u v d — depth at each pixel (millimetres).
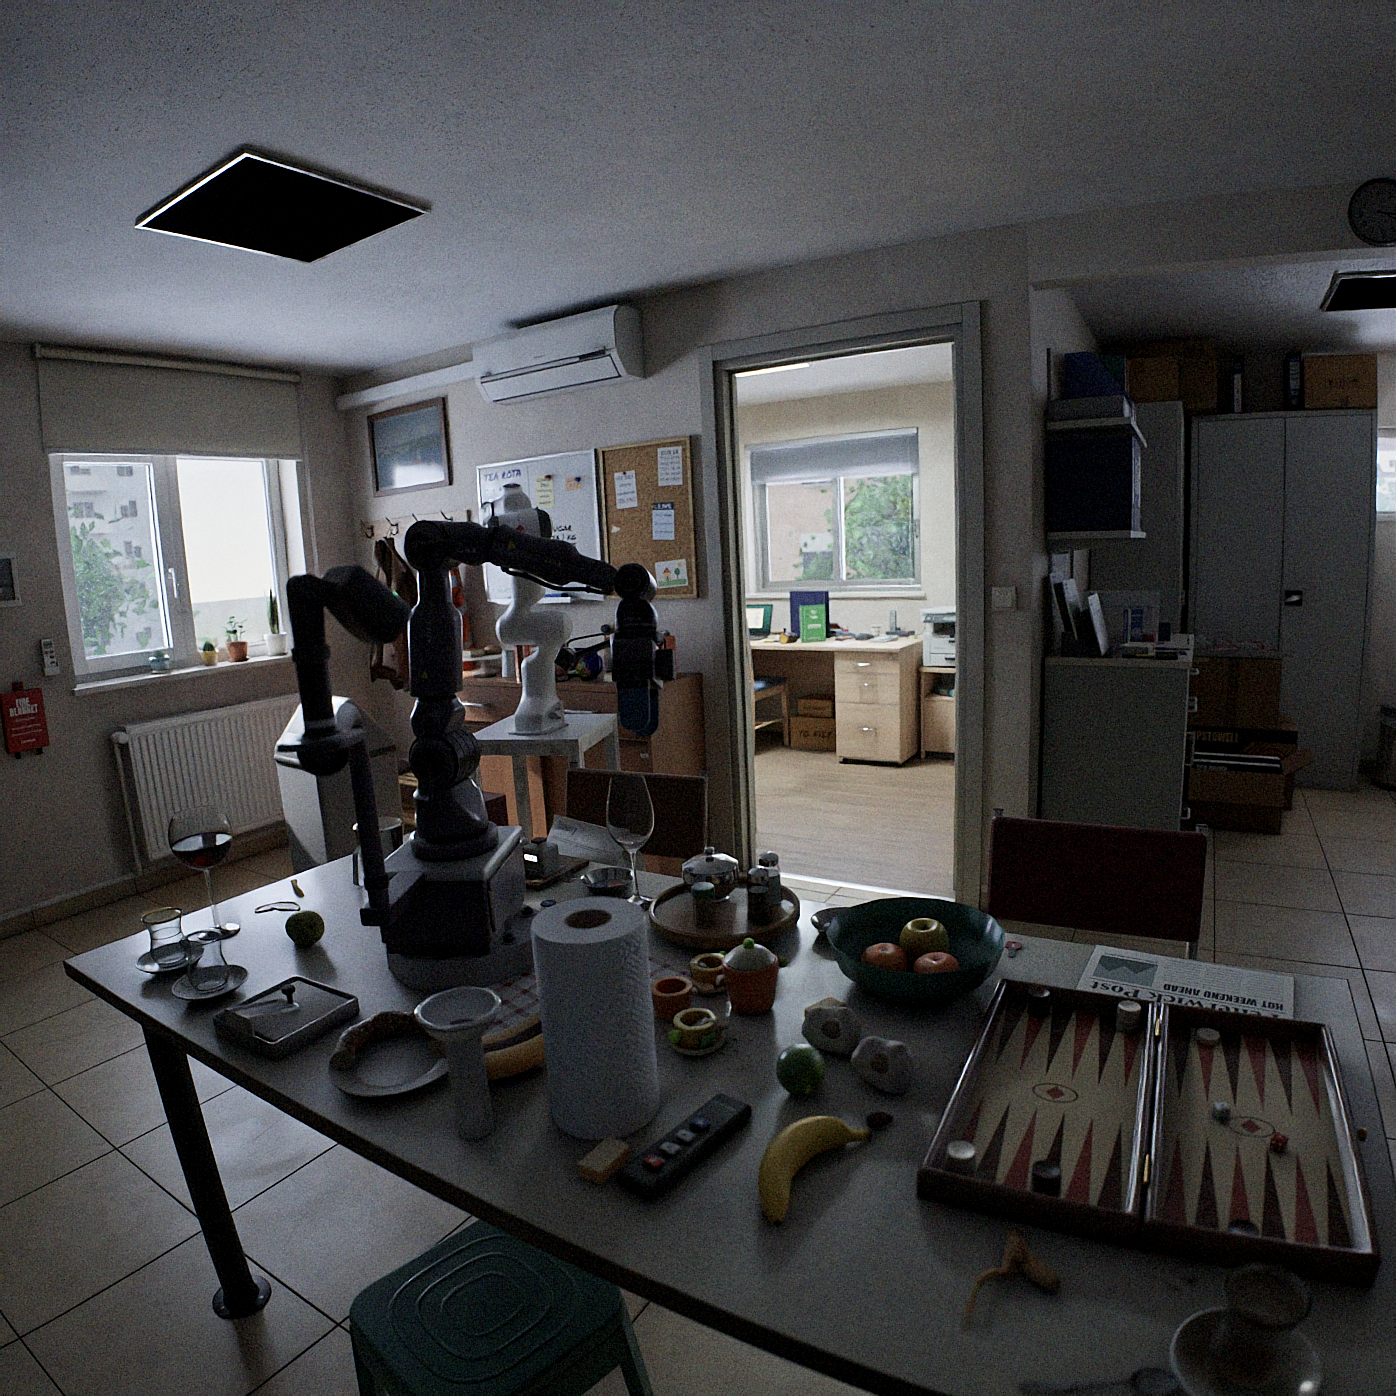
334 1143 1921
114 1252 1511
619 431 3522
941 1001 1087
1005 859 1602
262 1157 1859
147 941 1348
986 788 3022
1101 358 3104
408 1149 842
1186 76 1654
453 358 3912
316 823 3255
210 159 1831
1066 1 1414
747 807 3608
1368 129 1777
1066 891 1552
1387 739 4138
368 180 2083
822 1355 593
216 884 3654
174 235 2243
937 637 5224
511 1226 752
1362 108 1676
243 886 3627
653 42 1568
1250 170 2118
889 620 5664
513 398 3647
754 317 3132
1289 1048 906
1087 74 1685
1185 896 1457
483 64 1597
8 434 2962
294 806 3339
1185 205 2359
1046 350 2940
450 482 4047
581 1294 1003
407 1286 1010
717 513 3348
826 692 6141
